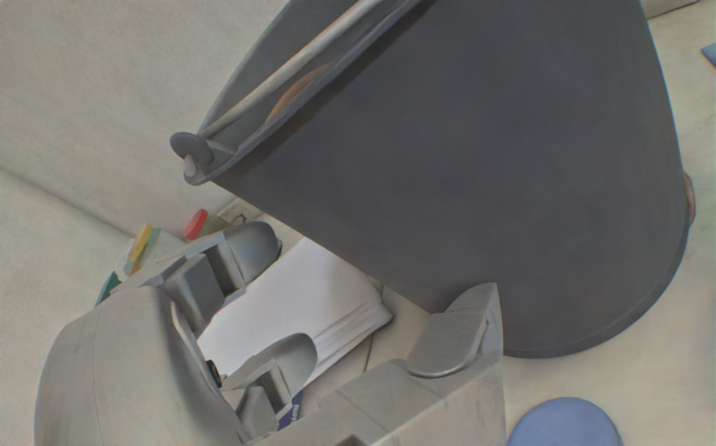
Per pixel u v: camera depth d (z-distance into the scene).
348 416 0.082
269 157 0.161
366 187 0.166
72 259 1.057
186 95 0.628
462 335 0.093
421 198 0.166
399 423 0.075
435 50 0.111
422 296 0.259
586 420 0.241
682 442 0.195
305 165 0.161
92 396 0.069
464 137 0.137
